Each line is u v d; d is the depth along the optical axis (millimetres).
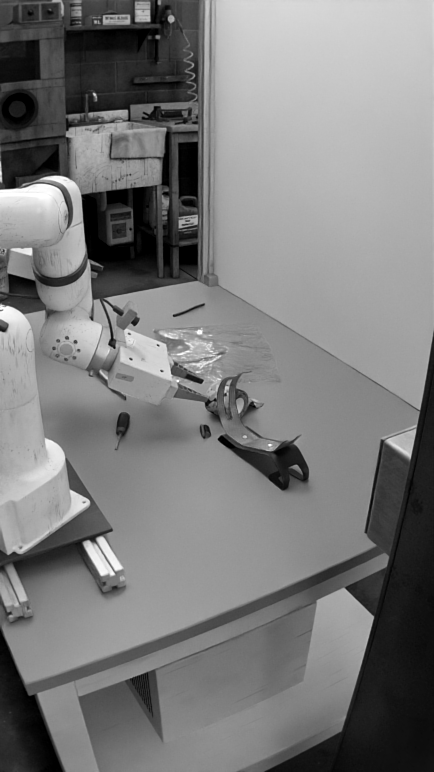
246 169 1439
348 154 1134
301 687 1154
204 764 1003
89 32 3467
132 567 800
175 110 3579
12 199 788
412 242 1056
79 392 1189
